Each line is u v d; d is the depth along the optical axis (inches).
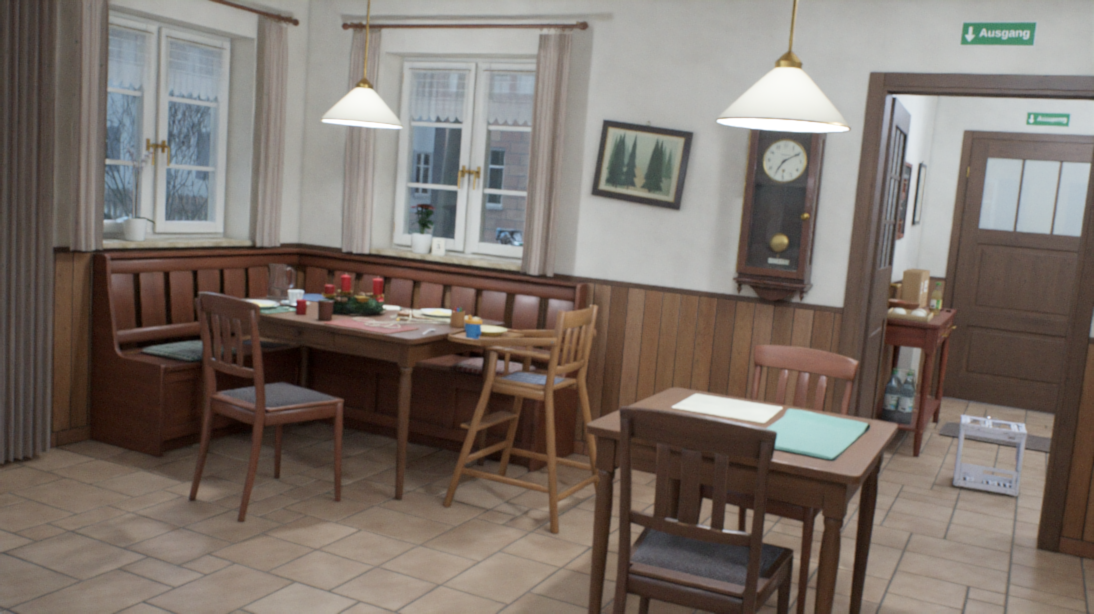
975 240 311.85
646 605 119.48
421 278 228.32
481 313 221.48
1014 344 309.36
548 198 210.96
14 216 171.57
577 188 211.43
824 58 186.85
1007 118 306.34
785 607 112.82
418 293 231.15
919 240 319.76
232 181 230.83
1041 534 175.91
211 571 138.41
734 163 195.98
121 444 193.57
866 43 183.32
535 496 183.73
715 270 199.34
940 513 193.19
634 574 103.49
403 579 140.87
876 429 126.36
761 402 137.95
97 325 194.04
